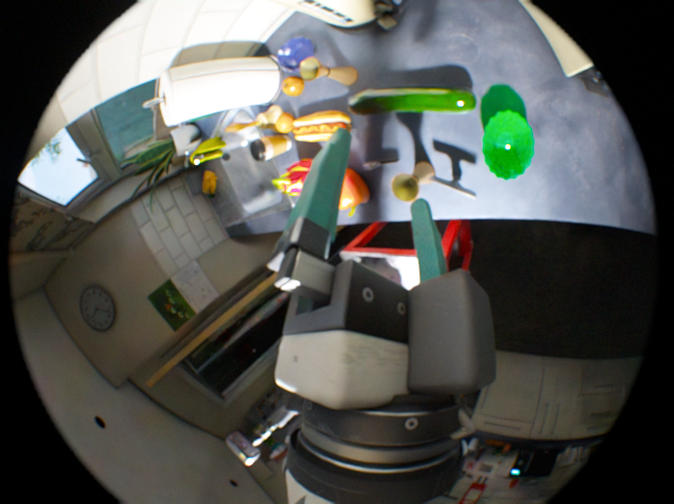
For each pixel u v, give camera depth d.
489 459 0.761
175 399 1.143
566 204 0.161
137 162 0.490
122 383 0.715
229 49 0.256
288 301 3.188
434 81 0.205
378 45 0.203
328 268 0.058
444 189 0.319
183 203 1.069
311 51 0.244
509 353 1.289
